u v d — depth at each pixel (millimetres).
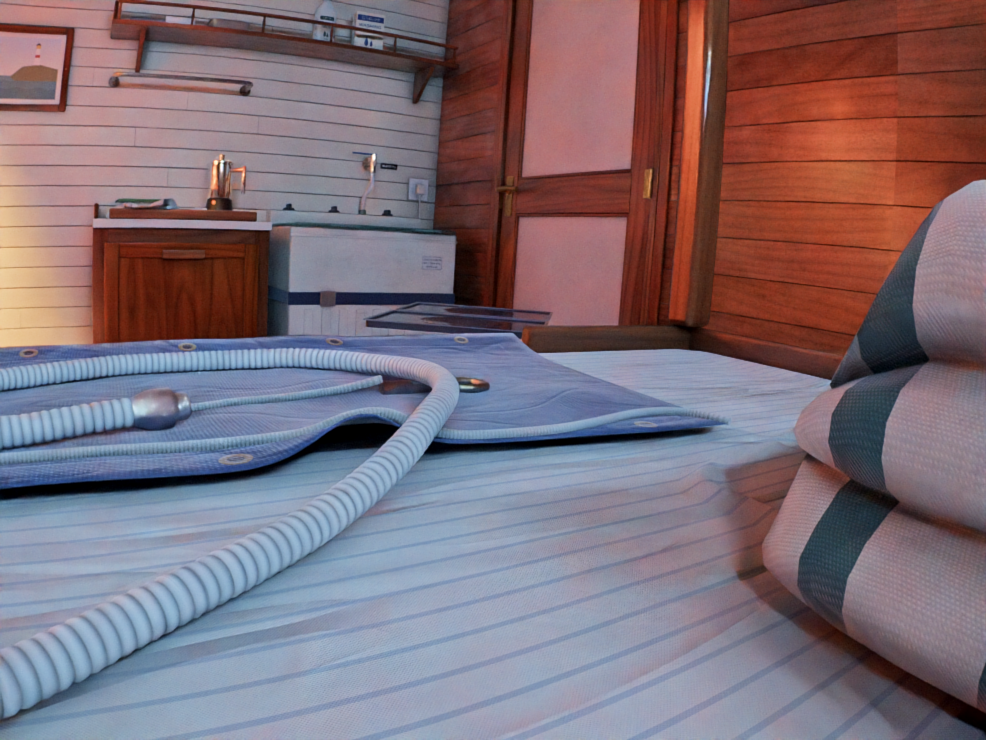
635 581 244
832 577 176
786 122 1352
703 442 451
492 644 198
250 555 213
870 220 1205
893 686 172
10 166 1847
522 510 308
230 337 1946
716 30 870
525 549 267
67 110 1914
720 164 917
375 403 466
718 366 839
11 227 1892
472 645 197
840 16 1197
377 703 165
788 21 1308
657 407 479
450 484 337
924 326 162
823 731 154
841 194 1256
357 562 246
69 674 145
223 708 155
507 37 2223
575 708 168
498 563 253
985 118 975
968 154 1013
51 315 2025
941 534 160
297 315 2100
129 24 1808
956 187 1043
